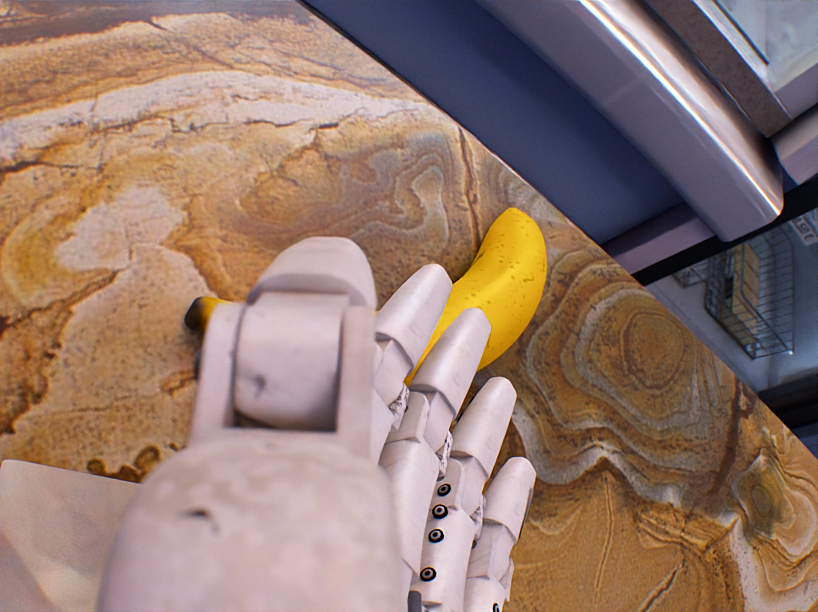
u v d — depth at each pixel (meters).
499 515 0.160
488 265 0.248
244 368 0.051
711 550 0.316
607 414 0.301
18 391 0.171
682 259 0.803
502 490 0.166
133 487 0.165
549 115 0.556
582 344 0.307
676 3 0.441
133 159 0.215
